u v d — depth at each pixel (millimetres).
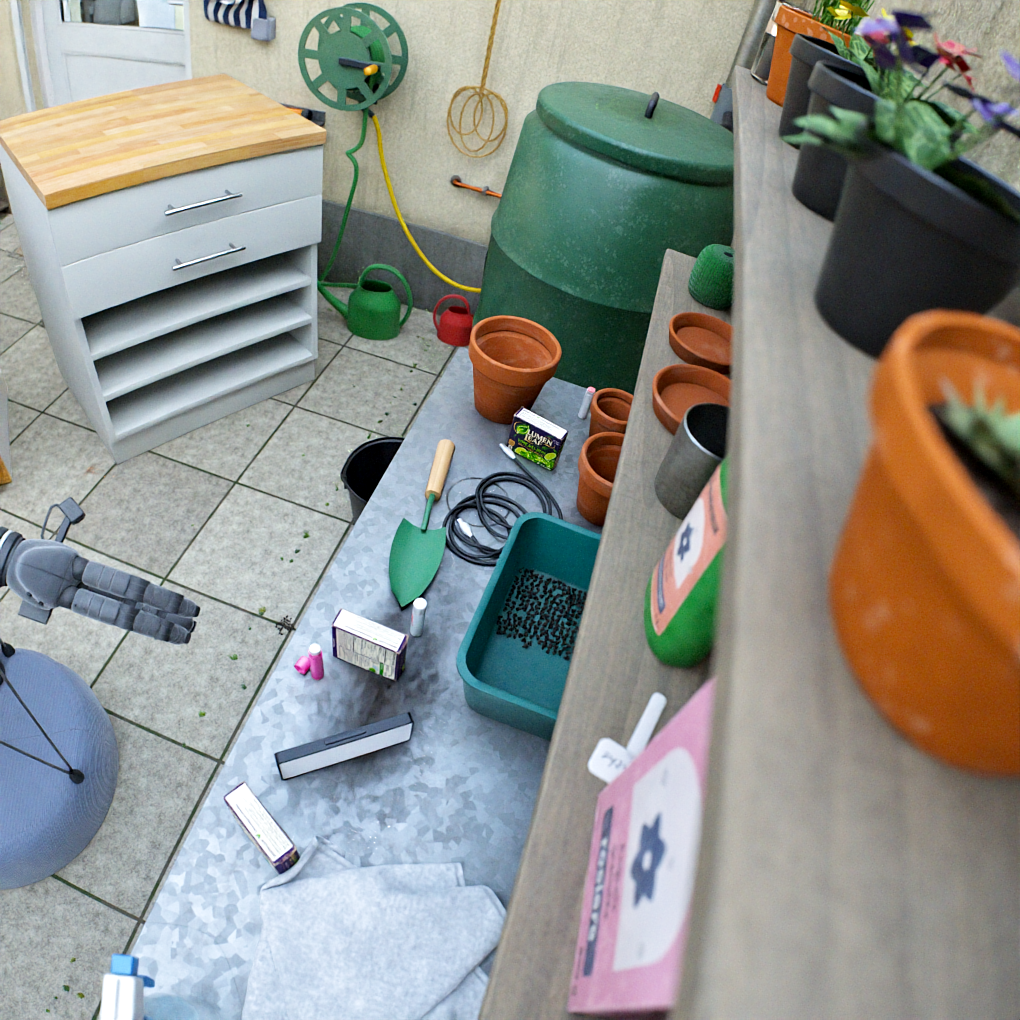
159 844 1329
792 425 247
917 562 134
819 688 172
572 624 887
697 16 1717
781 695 169
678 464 584
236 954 568
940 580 128
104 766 1310
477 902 629
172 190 1457
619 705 482
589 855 409
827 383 273
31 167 1294
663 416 687
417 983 573
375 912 595
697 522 452
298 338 2264
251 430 2152
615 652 511
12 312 2304
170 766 1443
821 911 134
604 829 395
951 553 118
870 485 157
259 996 539
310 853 614
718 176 1176
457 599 881
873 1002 121
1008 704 124
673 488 600
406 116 2177
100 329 1684
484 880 665
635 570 566
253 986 543
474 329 1040
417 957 590
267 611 1754
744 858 139
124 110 1568
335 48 1866
